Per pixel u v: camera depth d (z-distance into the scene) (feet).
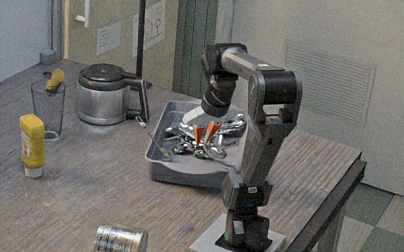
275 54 10.874
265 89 4.289
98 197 5.675
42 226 5.283
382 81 10.209
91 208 5.537
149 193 5.784
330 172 6.286
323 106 10.788
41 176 5.866
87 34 8.707
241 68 4.732
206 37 11.342
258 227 5.015
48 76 7.526
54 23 7.683
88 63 8.908
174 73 11.883
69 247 5.098
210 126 5.732
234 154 6.385
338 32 10.258
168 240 5.269
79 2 8.374
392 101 10.247
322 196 5.942
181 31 11.518
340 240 9.699
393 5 9.721
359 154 6.622
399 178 10.634
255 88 4.324
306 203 5.834
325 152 6.588
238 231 5.063
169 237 5.301
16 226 5.253
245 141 6.210
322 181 6.147
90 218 5.424
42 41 7.751
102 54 9.120
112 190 5.777
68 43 8.435
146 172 6.053
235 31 11.053
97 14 8.765
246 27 10.938
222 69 5.182
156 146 6.231
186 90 11.894
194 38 11.451
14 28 7.281
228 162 6.258
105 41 9.085
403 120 10.269
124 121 6.799
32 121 5.663
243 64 4.700
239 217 5.013
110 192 5.750
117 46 9.362
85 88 6.569
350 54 10.294
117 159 6.196
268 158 4.610
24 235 5.169
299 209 5.751
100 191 5.750
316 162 6.418
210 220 5.529
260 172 4.727
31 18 7.473
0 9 7.009
